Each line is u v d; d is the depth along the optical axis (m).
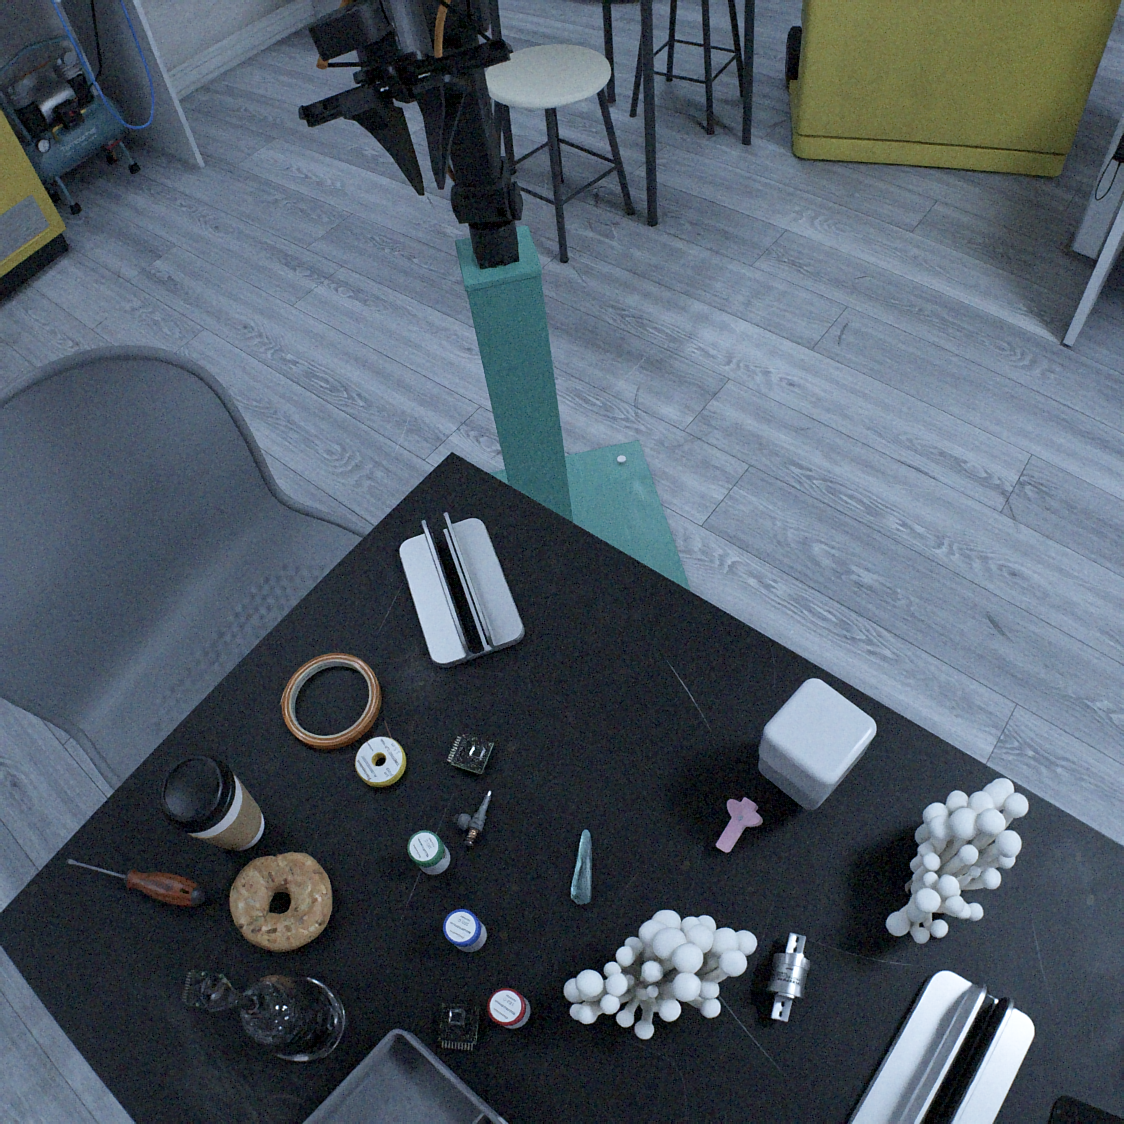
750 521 1.779
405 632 0.843
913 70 2.197
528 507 0.915
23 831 1.513
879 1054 0.598
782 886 0.679
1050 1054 0.581
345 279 2.341
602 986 0.579
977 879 0.620
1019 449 1.826
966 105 2.249
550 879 0.700
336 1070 0.622
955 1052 0.557
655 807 0.727
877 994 0.623
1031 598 1.621
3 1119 1.221
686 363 2.044
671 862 0.699
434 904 0.694
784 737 0.639
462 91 0.645
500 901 0.692
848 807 0.711
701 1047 0.615
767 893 0.677
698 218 2.360
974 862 0.592
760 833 0.706
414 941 0.678
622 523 1.786
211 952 0.680
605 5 2.477
